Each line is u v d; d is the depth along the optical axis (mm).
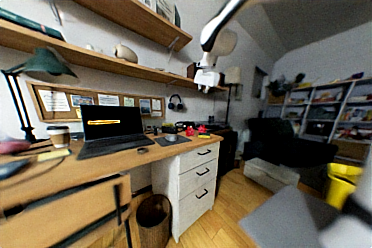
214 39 418
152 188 1094
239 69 1365
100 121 594
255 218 291
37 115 600
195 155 626
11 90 509
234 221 838
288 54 2641
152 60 923
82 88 680
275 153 1528
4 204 239
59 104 639
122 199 393
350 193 233
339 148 1999
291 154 1588
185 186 620
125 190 395
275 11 1599
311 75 2394
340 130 2037
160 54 957
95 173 317
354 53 2048
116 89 800
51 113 628
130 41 805
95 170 323
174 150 492
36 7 568
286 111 2728
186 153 575
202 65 583
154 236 578
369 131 1892
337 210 336
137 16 676
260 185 1243
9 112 565
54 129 472
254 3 320
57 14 599
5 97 554
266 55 2427
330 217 313
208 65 562
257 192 1137
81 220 325
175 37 846
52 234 293
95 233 398
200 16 1151
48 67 378
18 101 573
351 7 1673
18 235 261
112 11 656
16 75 510
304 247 243
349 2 1600
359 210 206
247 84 2132
